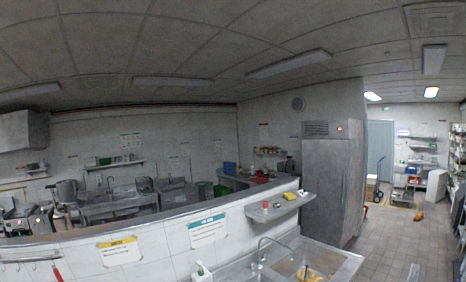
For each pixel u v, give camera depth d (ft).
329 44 4.868
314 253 4.875
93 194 10.200
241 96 13.887
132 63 5.462
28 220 5.760
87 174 10.043
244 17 3.656
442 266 3.847
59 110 8.583
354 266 3.517
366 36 3.888
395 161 15.704
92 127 10.092
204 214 3.644
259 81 9.748
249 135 15.667
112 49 4.136
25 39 1.888
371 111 17.384
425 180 11.865
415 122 13.261
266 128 13.986
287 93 11.945
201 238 3.617
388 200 12.471
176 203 11.537
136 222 2.972
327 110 9.816
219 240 3.888
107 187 10.884
